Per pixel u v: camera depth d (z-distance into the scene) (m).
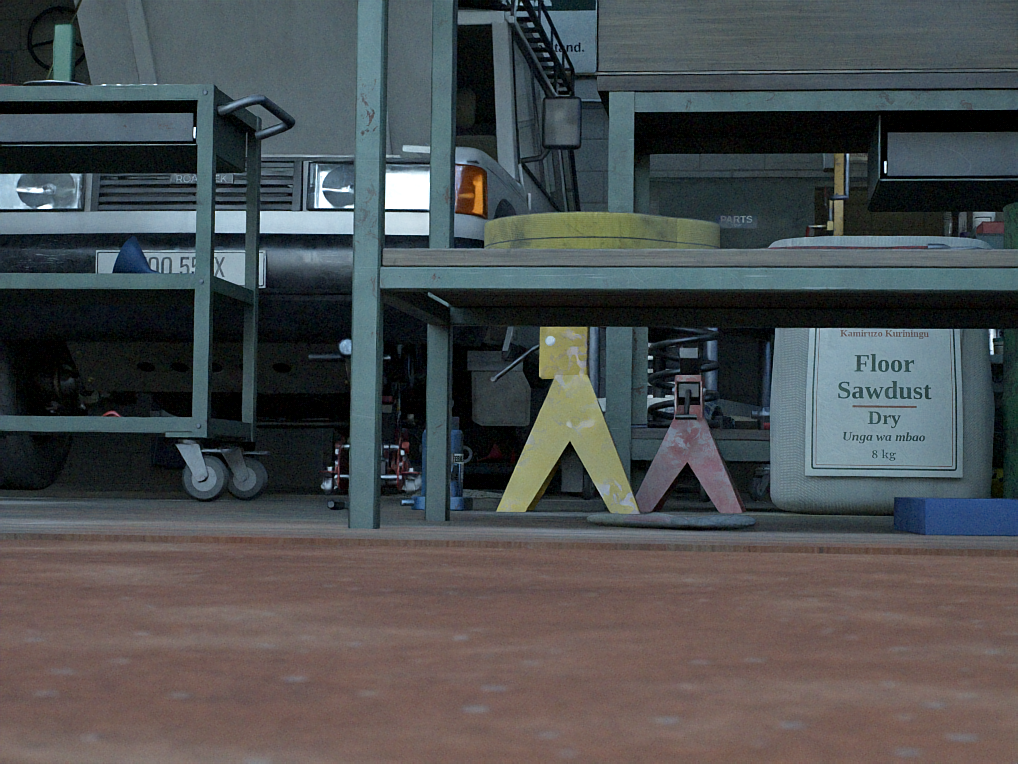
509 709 0.562
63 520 2.542
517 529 2.396
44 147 4.691
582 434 3.821
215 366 7.321
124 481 13.999
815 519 3.392
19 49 14.217
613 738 0.502
